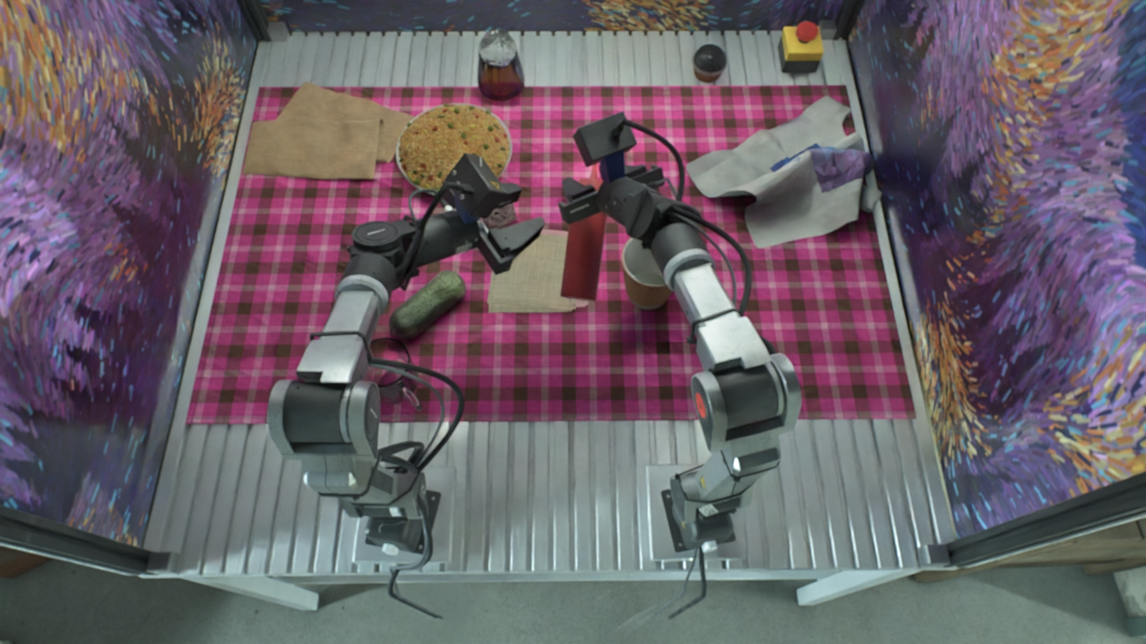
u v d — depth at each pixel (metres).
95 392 0.999
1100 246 0.811
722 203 1.363
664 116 1.448
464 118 1.360
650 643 1.723
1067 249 0.864
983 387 1.040
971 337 1.070
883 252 1.322
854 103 1.465
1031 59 0.930
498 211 1.283
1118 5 0.785
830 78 1.492
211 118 1.328
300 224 1.339
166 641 1.720
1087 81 0.831
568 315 1.265
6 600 1.756
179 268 1.215
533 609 1.752
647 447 1.170
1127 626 1.742
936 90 1.167
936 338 1.171
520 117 1.445
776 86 1.481
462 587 1.772
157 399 1.149
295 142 1.390
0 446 0.834
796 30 1.444
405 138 1.375
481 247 0.989
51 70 0.920
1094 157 0.820
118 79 1.056
